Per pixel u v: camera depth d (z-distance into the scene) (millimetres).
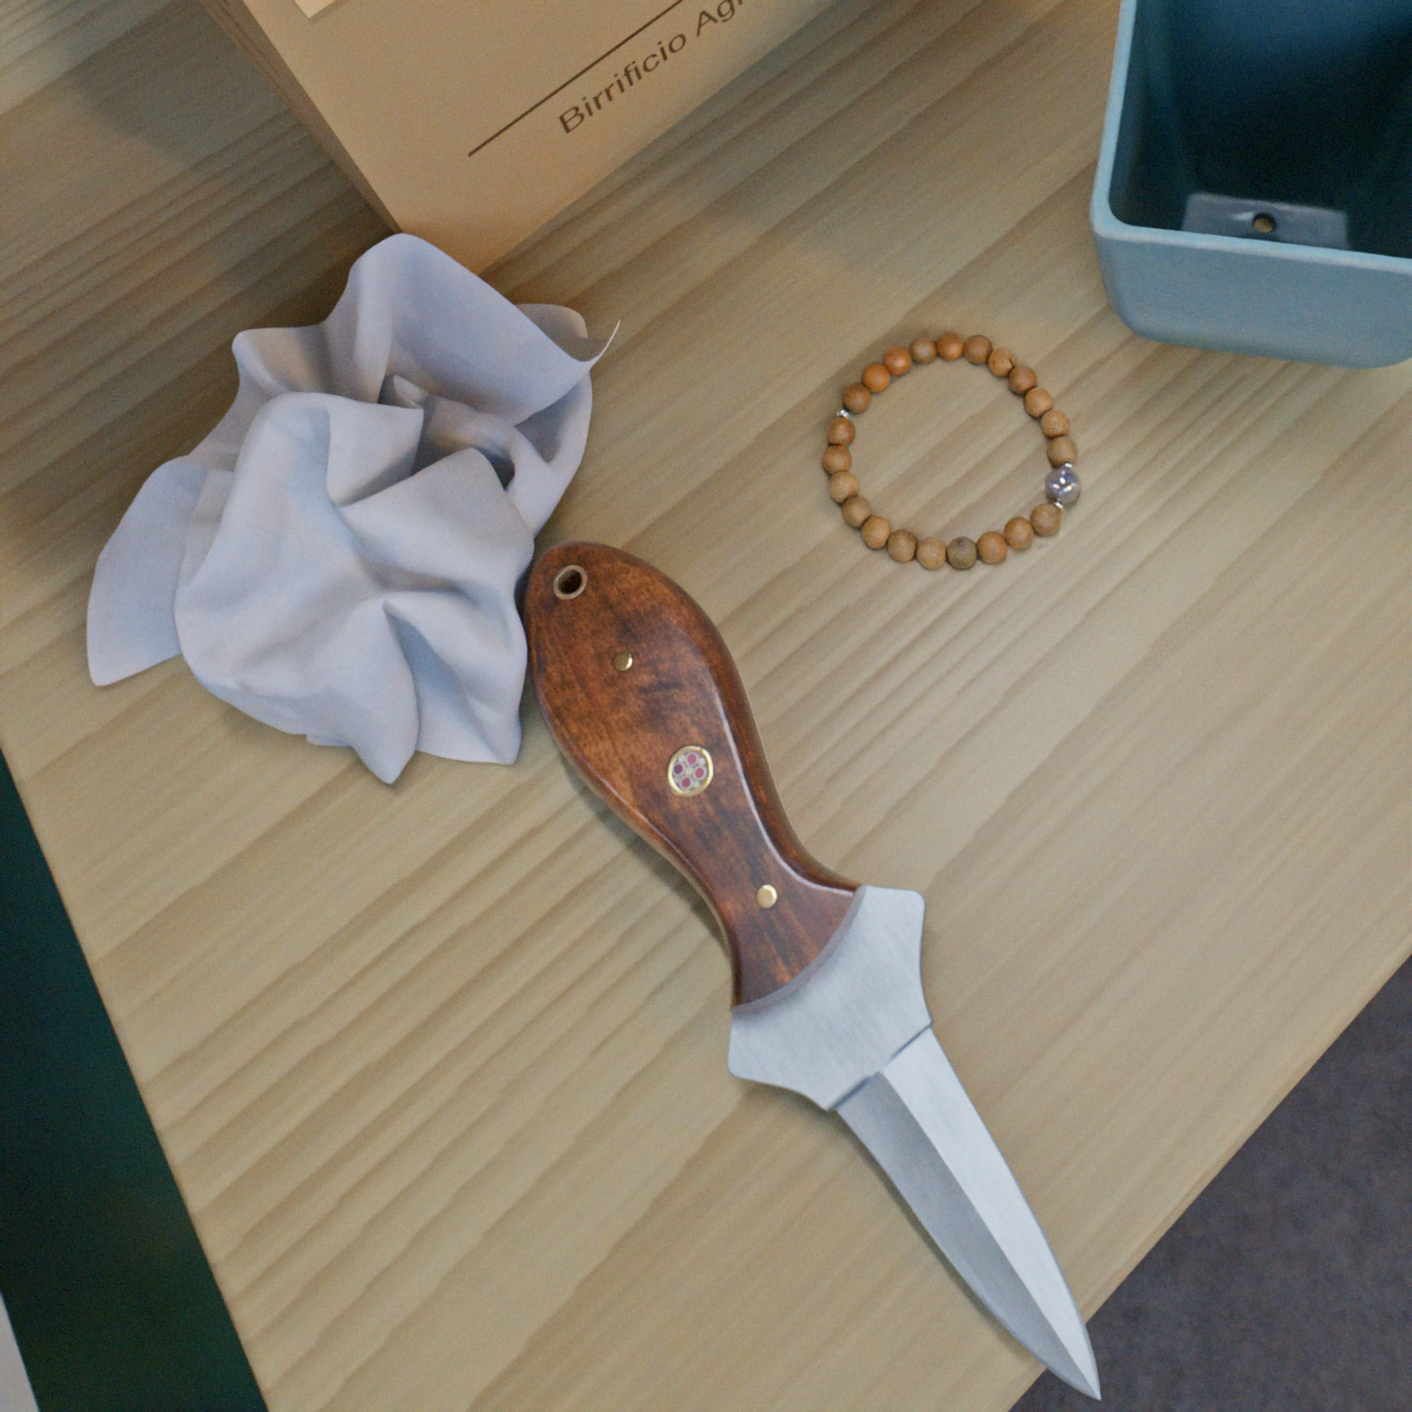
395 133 410
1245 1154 1000
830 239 462
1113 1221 312
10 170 511
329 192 492
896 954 332
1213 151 445
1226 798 358
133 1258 503
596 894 359
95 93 528
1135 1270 970
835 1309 309
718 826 342
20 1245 455
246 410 443
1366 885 344
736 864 337
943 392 427
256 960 358
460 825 372
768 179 477
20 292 481
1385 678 370
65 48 543
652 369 441
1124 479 407
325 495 380
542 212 472
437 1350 311
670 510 415
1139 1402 932
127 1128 553
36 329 472
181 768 387
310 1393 309
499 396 426
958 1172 308
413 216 433
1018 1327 293
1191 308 376
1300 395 416
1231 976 336
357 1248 323
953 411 424
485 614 371
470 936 357
